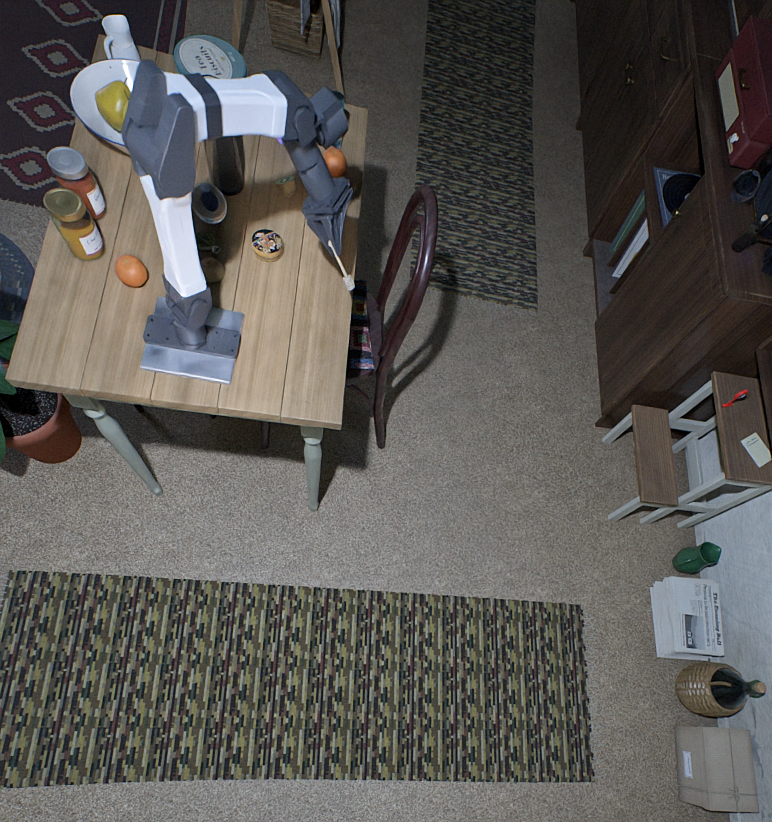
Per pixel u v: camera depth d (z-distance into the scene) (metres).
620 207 2.238
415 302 1.251
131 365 1.084
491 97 2.628
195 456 1.826
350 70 2.475
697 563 2.004
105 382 1.062
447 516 1.970
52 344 1.060
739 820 1.850
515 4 2.854
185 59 1.227
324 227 1.009
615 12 2.348
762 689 1.668
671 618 1.948
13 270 1.859
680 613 1.937
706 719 1.977
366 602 1.814
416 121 2.482
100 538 1.687
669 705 1.960
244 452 1.868
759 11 1.691
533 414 2.178
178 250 0.891
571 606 1.976
